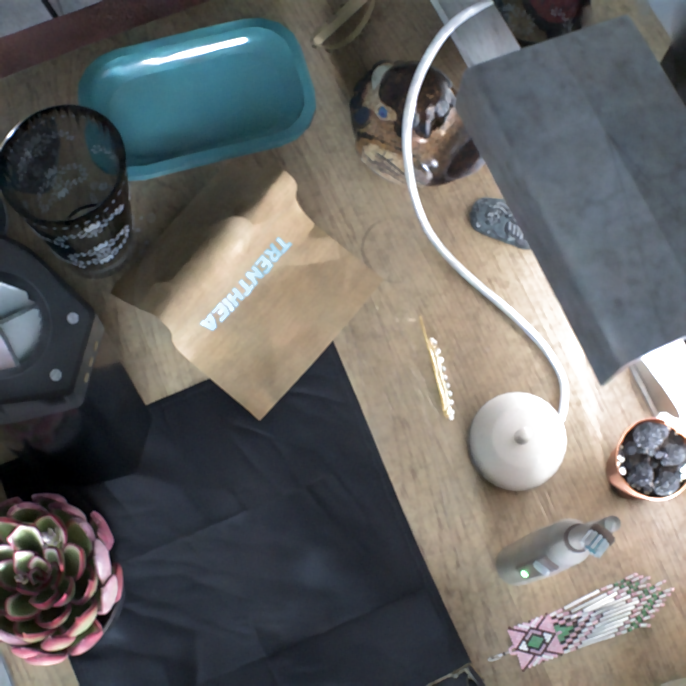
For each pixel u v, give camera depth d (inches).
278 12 31.48
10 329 18.65
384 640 26.15
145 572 26.33
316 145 30.18
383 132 28.01
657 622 26.60
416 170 28.22
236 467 27.29
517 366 28.51
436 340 28.61
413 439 27.77
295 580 26.50
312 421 27.75
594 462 27.81
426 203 29.80
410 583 26.61
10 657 25.53
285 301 28.65
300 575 26.54
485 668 26.08
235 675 25.70
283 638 26.04
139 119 30.04
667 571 27.02
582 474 27.70
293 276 28.89
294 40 30.39
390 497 27.25
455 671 24.46
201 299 26.97
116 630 25.87
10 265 18.49
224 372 27.97
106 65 29.96
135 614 26.01
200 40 30.34
